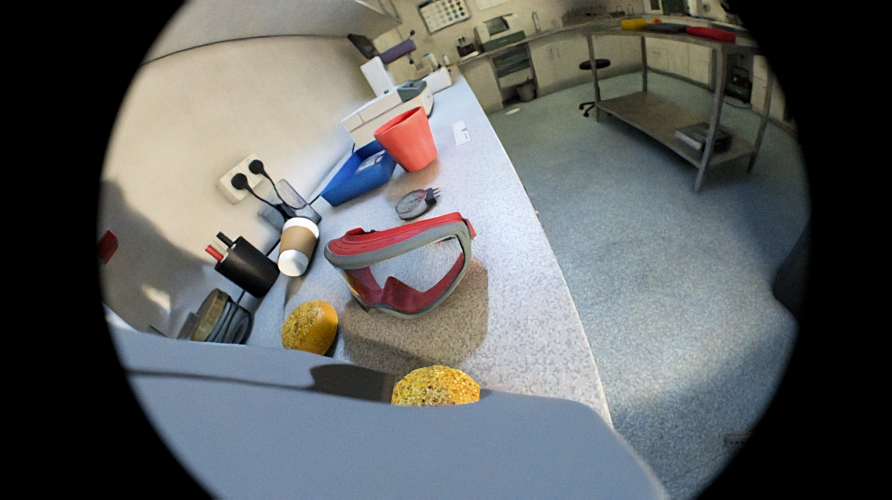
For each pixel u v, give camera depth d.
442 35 2.818
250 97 0.493
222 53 0.379
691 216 0.926
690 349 0.591
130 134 0.166
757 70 0.741
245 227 0.442
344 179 0.531
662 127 1.216
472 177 0.308
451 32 2.788
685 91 1.734
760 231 0.636
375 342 0.182
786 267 0.389
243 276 0.303
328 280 0.280
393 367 0.159
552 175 1.651
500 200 0.248
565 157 1.745
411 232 0.158
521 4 2.447
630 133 1.618
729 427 0.313
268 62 0.562
